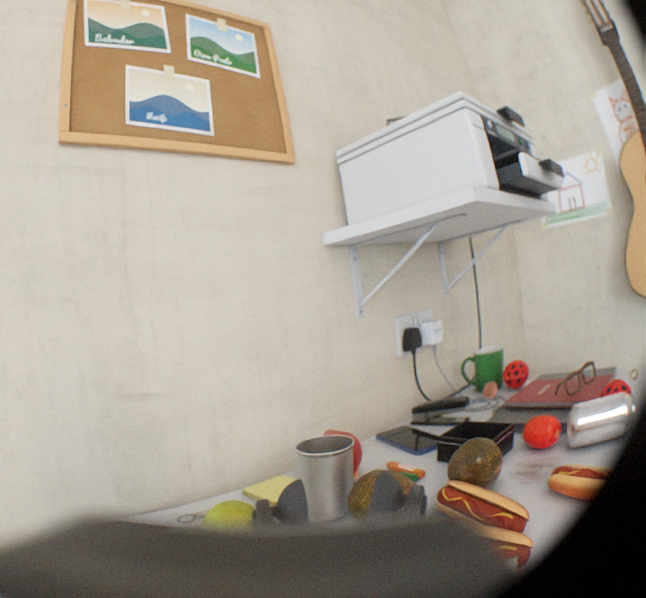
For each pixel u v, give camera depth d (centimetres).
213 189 68.4
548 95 107.3
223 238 67.3
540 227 113.7
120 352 56.0
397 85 103.0
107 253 58.3
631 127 77.8
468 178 55.1
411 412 80.0
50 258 54.5
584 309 95.3
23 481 45.4
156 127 65.0
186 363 59.9
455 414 70.2
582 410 35.5
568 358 98.4
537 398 54.4
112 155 61.8
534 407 53.1
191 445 57.2
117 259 58.8
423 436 61.8
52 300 53.4
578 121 97.3
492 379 77.3
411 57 112.0
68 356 52.7
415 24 121.1
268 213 72.4
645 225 67.7
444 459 49.9
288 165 77.0
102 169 60.6
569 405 46.1
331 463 42.8
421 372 83.7
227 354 63.2
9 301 50.8
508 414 55.5
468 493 33.2
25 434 47.4
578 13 88.6
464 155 55.5
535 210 64.2
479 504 30.0
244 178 71.7
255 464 61.0
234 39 77.0
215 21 76.1
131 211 61.3
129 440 53.4
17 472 45.4
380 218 64.5
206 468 57.3
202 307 63.1
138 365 56.7
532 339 113.2
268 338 67.1
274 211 73.1
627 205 81.5
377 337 78.8
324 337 72.4
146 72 66.4
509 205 55.6
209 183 68.3
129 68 65.1
